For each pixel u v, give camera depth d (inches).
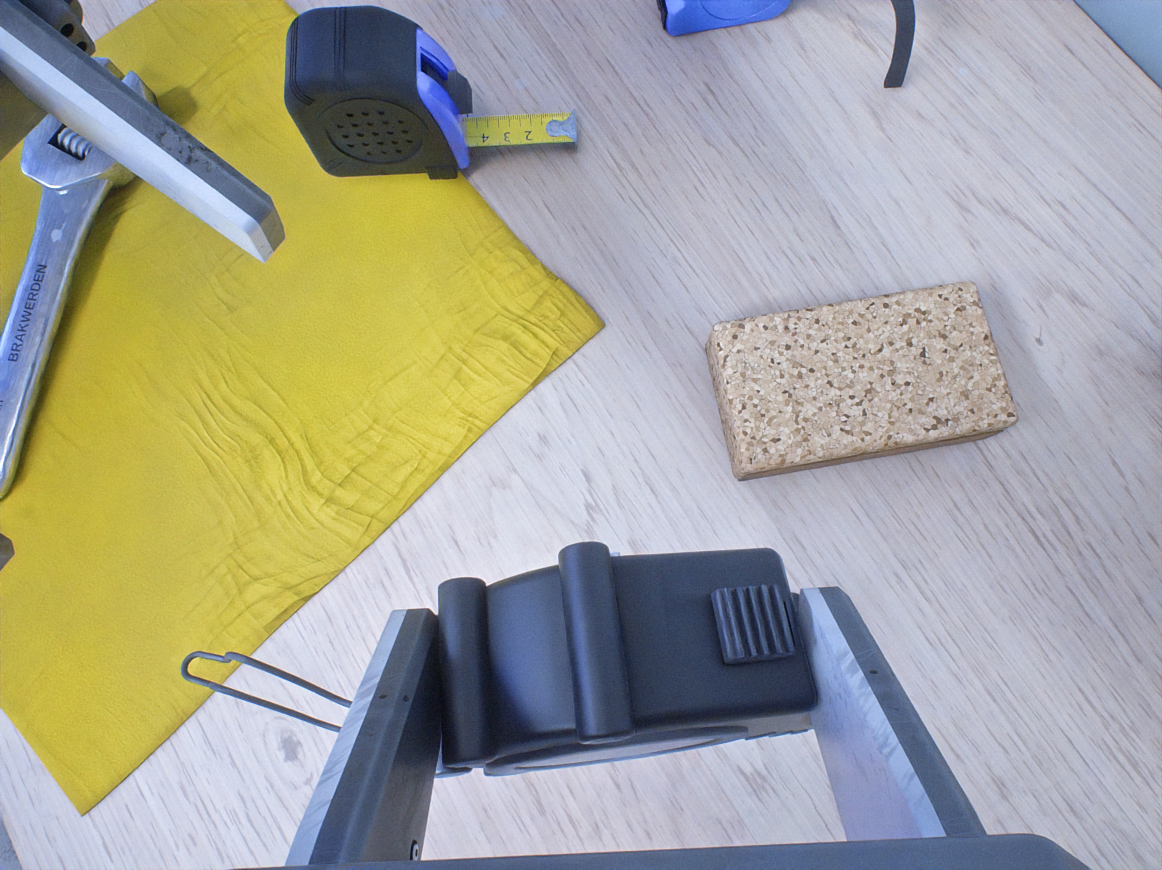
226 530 11.85
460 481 12.03
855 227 13.03
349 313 12.72
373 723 4.42
